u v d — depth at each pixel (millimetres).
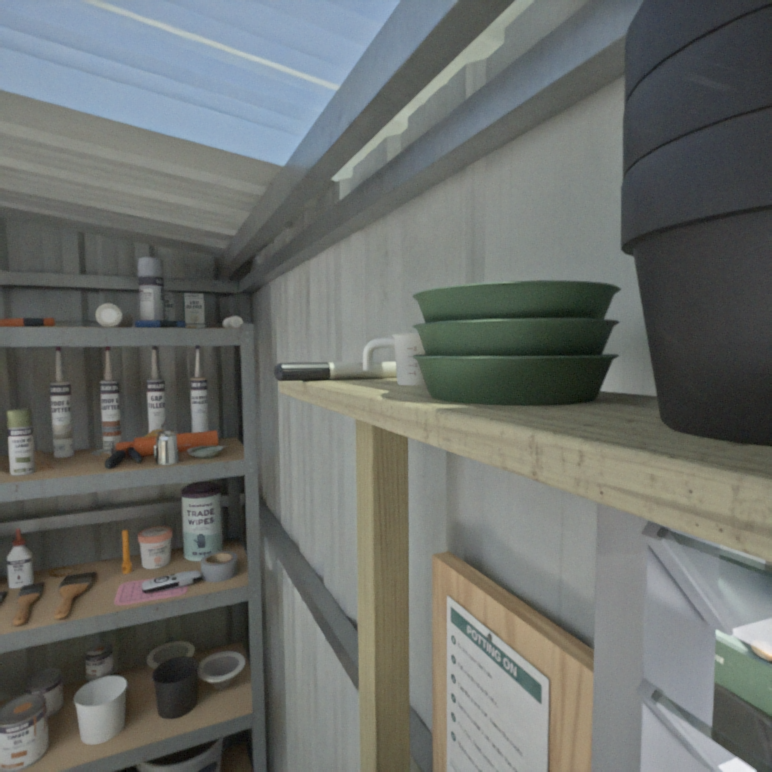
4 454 1506
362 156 801
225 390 1711
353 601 950
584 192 396
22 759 1249
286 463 1358
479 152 494
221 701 1486
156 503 1657
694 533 126
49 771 1244
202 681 1576
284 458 1377
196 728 1381
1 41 586
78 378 1572
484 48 527
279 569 1513
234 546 1686
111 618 1271
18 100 729
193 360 1708
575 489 160
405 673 556
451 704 523
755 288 138
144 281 1387
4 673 1543
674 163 147
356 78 539
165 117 734
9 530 1489
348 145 618
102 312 1250
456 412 227
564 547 430
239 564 1545
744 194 132
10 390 1504
